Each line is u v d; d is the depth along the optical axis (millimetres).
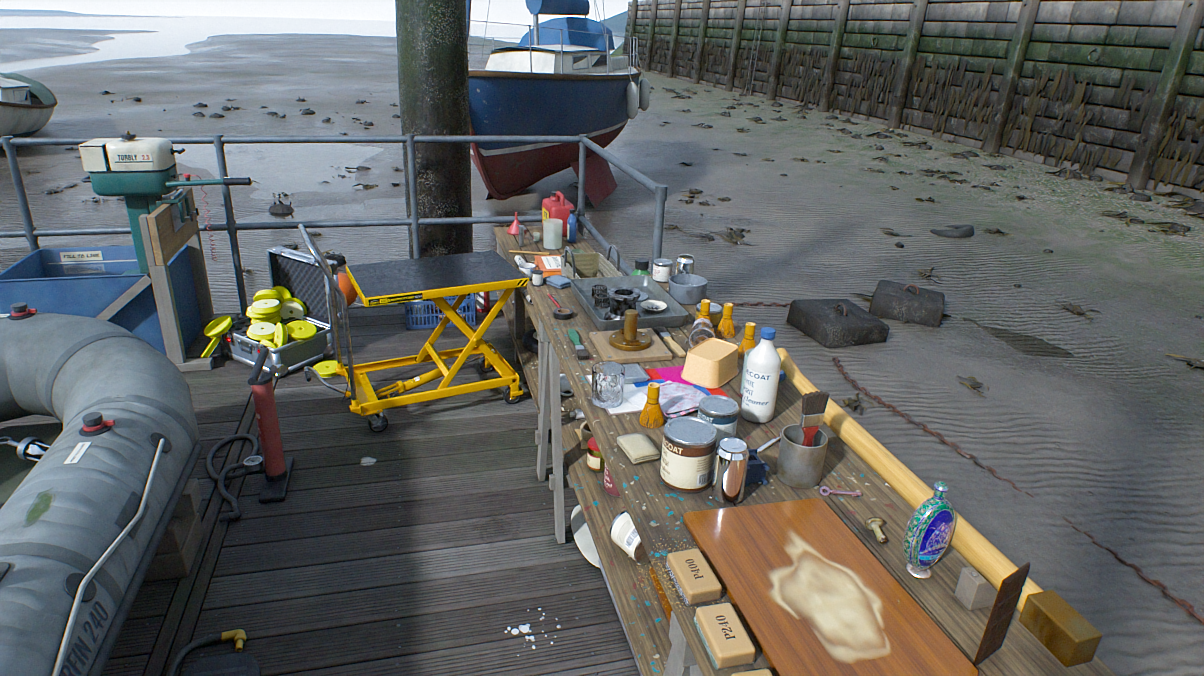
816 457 1492
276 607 2187
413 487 2793
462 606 2233
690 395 1835
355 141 4060
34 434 2453
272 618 2146
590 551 2467
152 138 3502
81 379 2181
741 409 1793
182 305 3766
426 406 3384
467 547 2488
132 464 1836
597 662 2058
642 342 2104
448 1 4092
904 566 1304
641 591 1954
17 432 2459
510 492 2793
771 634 1125
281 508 2633
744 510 1419
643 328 2278
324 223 4186
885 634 1133
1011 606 1079
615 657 2076
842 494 1506
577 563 2438
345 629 2123
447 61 4195
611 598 2294
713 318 2322
